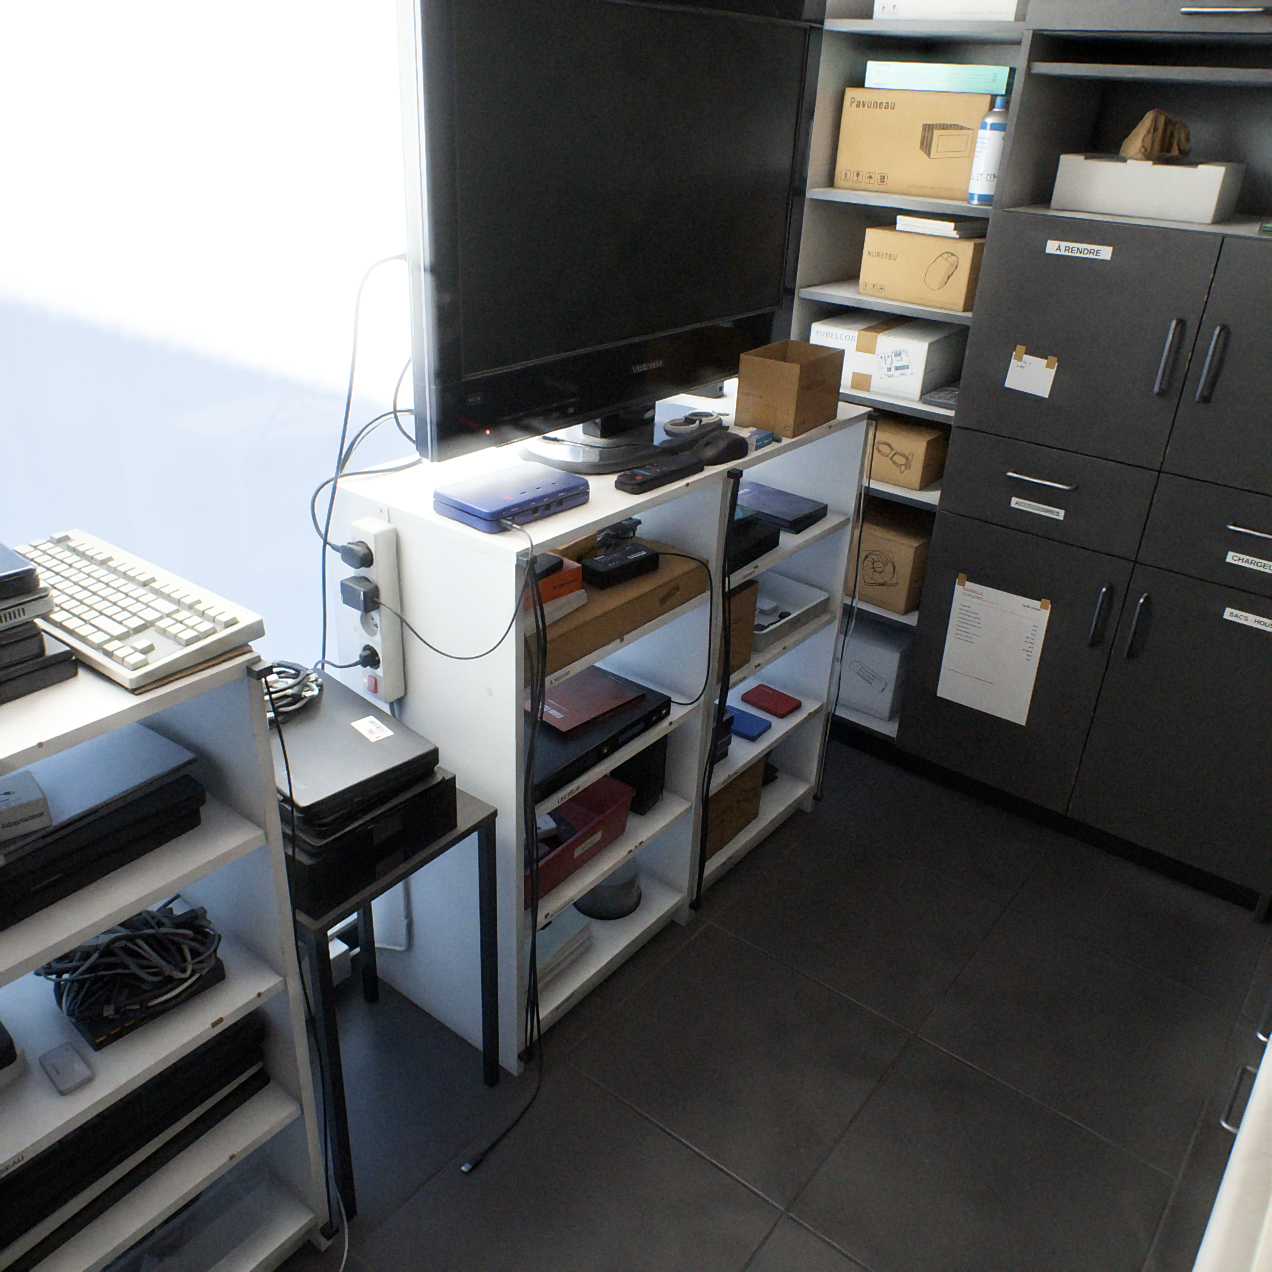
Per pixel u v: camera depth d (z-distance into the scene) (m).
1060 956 2.162
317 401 1.707
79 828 1.122
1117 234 1.995
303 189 1.573
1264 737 2.127
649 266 1.726
